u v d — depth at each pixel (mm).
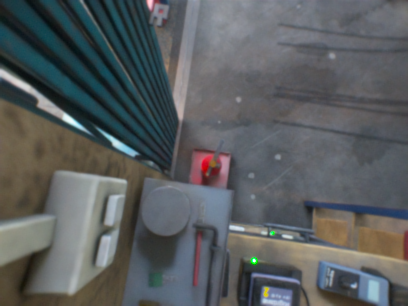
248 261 668
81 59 413
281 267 655
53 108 1600
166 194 426
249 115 1638
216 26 1700
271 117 1641
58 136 183
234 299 697
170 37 1680
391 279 718
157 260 462
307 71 1686
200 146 1604
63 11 309
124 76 532
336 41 1716
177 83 1644
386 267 721
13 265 161
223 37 1693
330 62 1698
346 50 1711
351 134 1646
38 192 170
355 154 1631
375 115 1666
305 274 711
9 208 148
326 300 705
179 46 1675
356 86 1684
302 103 1659
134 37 562
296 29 1717
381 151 1639
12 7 246
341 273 682
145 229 468
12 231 136
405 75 1701
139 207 472
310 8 1737
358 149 1636
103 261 194
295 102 1658
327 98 1669
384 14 1743
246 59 1681
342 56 1705
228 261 653
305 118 1648
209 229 456
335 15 1736
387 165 1630
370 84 1689
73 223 176
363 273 688
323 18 1731
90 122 476
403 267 723
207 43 1685
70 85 338
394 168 1629
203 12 1708
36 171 165
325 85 1678
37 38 273
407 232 1066
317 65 1693
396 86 1692
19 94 511
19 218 152
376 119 1663
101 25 407
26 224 145
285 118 1644
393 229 1084
